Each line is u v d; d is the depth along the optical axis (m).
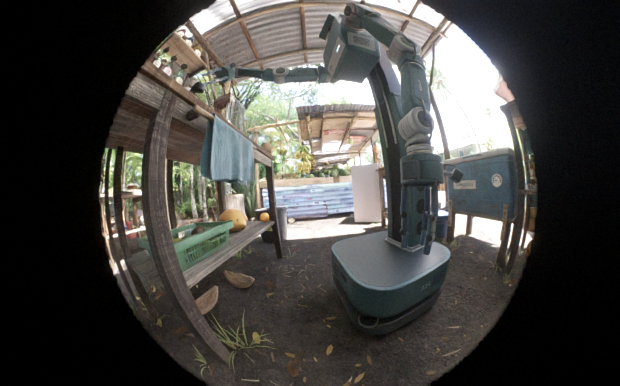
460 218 1.240
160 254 0.156
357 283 0.334
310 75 0.630
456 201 0.721
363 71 0.490
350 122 2.795
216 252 0.424
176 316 0.279
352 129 3.346
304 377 0.178
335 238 1.423
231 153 0.400
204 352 0.177
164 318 0.221
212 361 0.155
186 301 0.178
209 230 0.388
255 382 0.132
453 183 0.740
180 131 0.338
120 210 0.186
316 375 0.186
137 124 0.164
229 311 0.435
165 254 0.169
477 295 0.252
